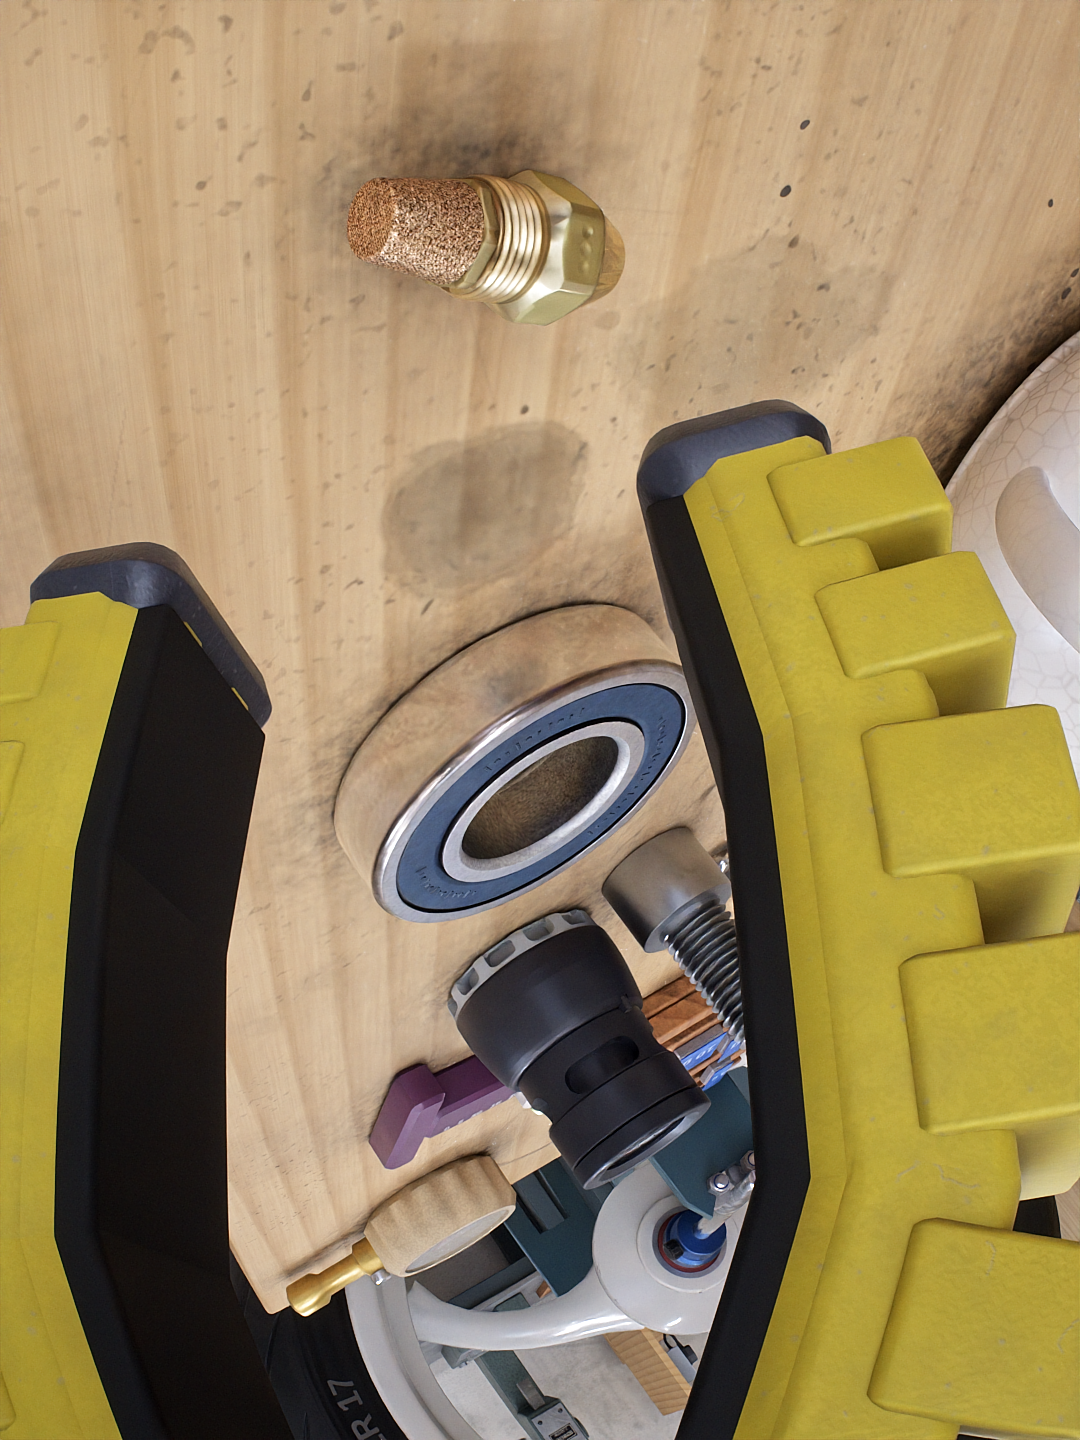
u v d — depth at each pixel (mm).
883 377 220
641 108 139
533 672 205
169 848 87
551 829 249
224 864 95
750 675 74
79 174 106
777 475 80
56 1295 62
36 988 73
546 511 193
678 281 168
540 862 254
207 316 129
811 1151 59
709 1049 499
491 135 131
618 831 315
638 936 332
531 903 319
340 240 131
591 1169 304
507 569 200
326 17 107
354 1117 377
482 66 122
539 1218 2357
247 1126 329
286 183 121
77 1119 68
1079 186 205
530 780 254
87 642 87
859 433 231
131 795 82
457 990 327
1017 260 214
